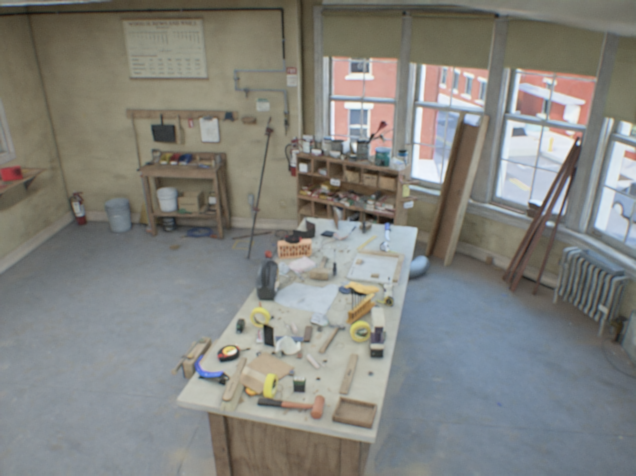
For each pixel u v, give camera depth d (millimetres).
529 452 3315
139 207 6651
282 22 5386
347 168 5391
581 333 4476
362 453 3104
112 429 3521
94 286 5270
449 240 5515
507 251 5473
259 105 5873
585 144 4534
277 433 2715
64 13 5623
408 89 5570
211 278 5405
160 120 6101
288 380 2694
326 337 3030
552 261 5129
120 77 5933
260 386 2625
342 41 5591
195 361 2866
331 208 5716
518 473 3169
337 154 5435
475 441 3406
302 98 6056
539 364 4109
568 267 4651
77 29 5751
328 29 5587
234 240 6235
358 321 3097
